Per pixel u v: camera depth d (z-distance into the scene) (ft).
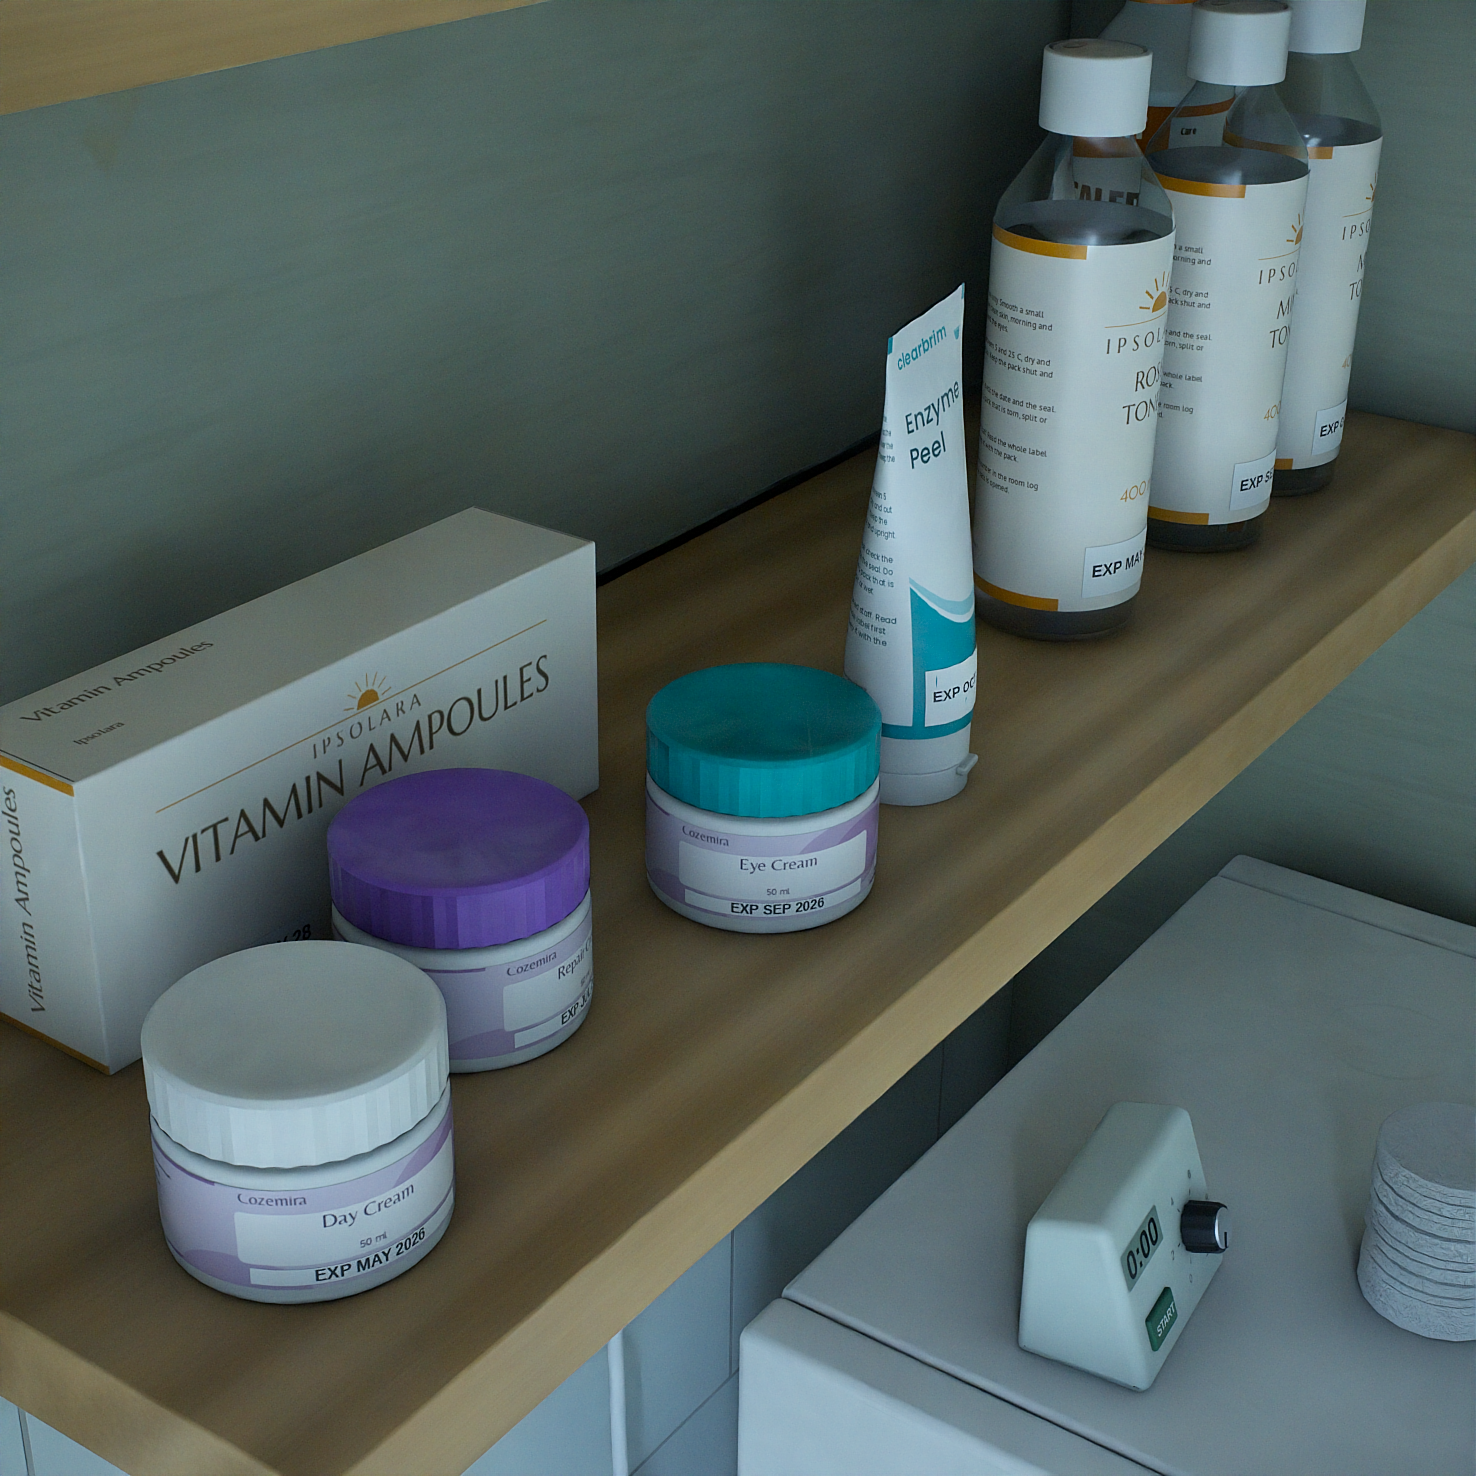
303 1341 1.706
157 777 1.942
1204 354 2.937
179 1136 1.699
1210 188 2.848
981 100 3.477
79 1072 2.001
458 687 2.228
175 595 2.391
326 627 2.147
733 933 2.214
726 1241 3.716
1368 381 3.576
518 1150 1.911
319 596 2.210
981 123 3.496
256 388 2.407
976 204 3.549
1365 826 3.858
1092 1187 2.741
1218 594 2.950
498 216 2.647
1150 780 2.501
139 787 1.928
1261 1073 3.307
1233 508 3.034
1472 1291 2.775
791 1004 2.107
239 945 2.080
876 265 3.356
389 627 2.149
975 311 3.638
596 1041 2.051
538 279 2.736
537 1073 2.007
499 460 2.766
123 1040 1.996
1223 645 2.813
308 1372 1.677
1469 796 3.731
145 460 2.309
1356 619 2.919
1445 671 3.677
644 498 3.034
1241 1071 3.310
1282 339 2.969
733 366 3.122
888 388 2.212
